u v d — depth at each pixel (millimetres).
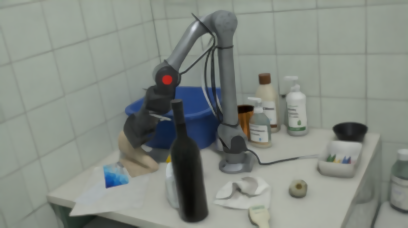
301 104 1432
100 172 1415
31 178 1282
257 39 1522
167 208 1147
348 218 1045
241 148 1241
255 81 1588
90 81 1461
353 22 1330
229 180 1245
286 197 1117
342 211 1025
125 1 1585
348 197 1078
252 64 1569
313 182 1170
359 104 1413
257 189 1137
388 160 1430
